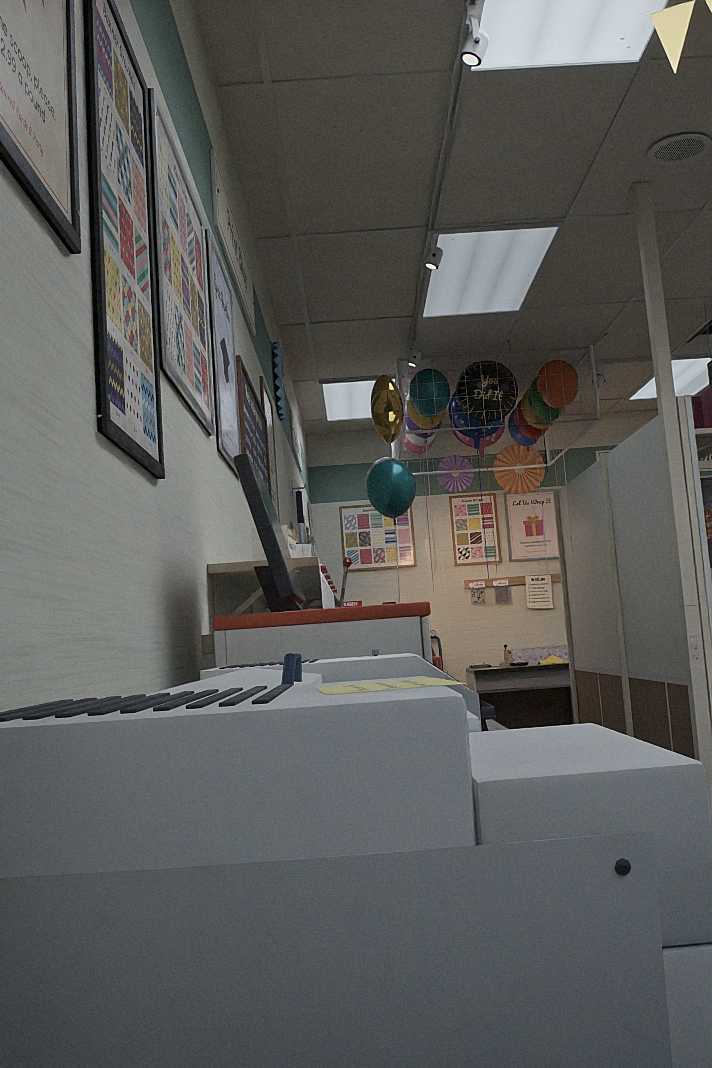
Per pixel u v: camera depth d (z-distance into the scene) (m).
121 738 0.454
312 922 0.444
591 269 5.003
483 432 6.224
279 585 1.742
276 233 4.289
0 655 0.905
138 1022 0.439
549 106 3.385
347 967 0.442
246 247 3.872
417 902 0.445
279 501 4.705
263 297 4.610
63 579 1.122
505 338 6.104
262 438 3.806
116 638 1.349
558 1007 0.440
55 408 1.138
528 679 7.661
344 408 7.571
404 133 3.504
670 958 0.443
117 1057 0.437
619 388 7.641
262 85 3.114
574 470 8.450
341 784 0.452
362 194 3.972
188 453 2.086
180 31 2.394
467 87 3.230
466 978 0.441
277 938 0.443
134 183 1.652
